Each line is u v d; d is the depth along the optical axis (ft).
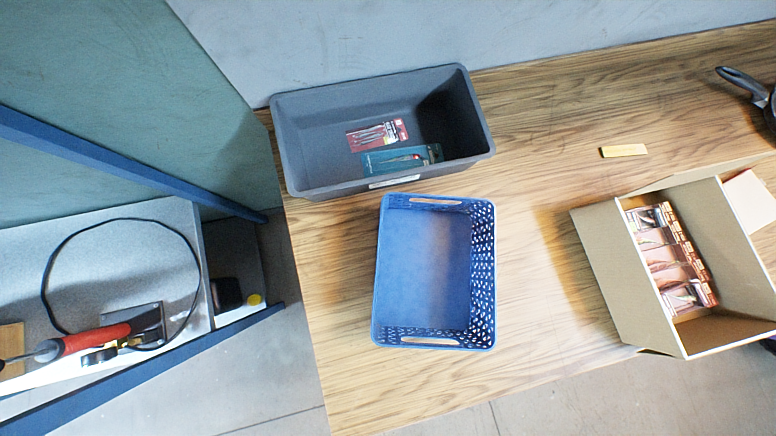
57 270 2.696
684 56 2.406
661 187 1.678
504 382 1.800
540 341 1.864
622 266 1.724
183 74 1.463
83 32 1.140
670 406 4.433
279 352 4.287
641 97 2.298
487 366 1.814
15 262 2.691
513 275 1.943
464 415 4.248
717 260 1.844
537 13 1.566
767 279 1.631
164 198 2.891
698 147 2.231
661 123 2.258
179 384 4.128
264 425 4.080
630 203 2.087
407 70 1.790
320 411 4.155
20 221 2.749
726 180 2.146
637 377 4.495
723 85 2.366
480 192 2.054
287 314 4.404
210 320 2.696
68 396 1.325
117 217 2.827
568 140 2.181
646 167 2.170
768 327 1.611
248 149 2.398
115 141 1.875
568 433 4.275
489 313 1.590
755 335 1.563
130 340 2.350
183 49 1.321
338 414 1.713
